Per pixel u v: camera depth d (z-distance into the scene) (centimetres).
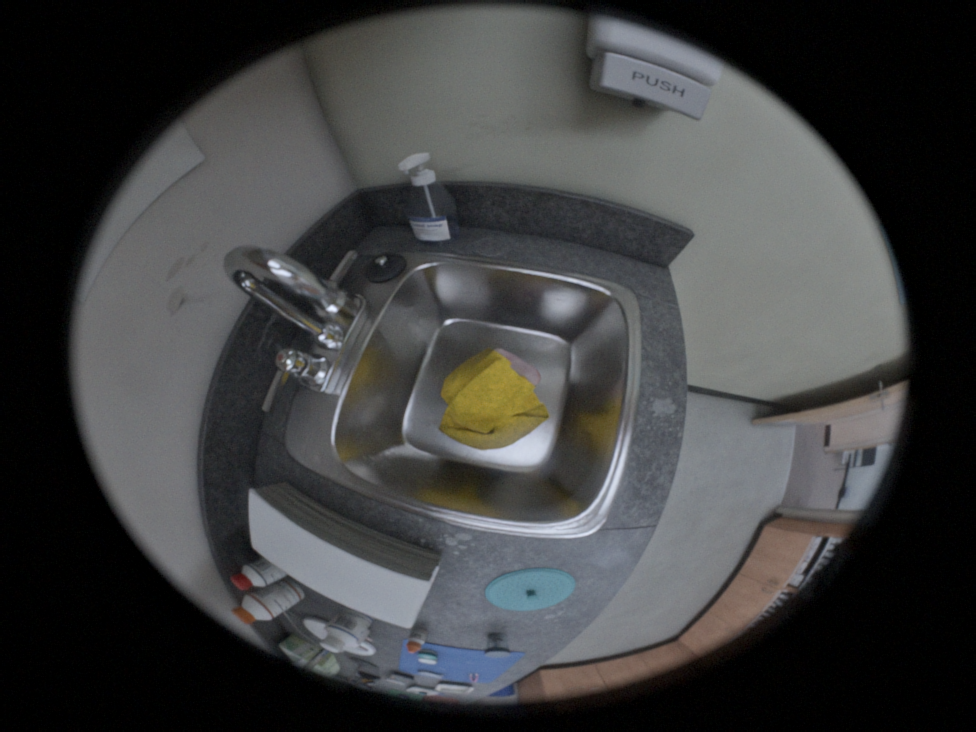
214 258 12.0
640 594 47.8
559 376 40.1
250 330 19.4
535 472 33.1
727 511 65.4
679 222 23.1
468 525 18.5
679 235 23.8
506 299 37.8
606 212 25.3
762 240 16.4
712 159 10.2
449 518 18.9
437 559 15.7
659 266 31.9
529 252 32.4
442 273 33.9
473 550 17.3
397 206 31.3
